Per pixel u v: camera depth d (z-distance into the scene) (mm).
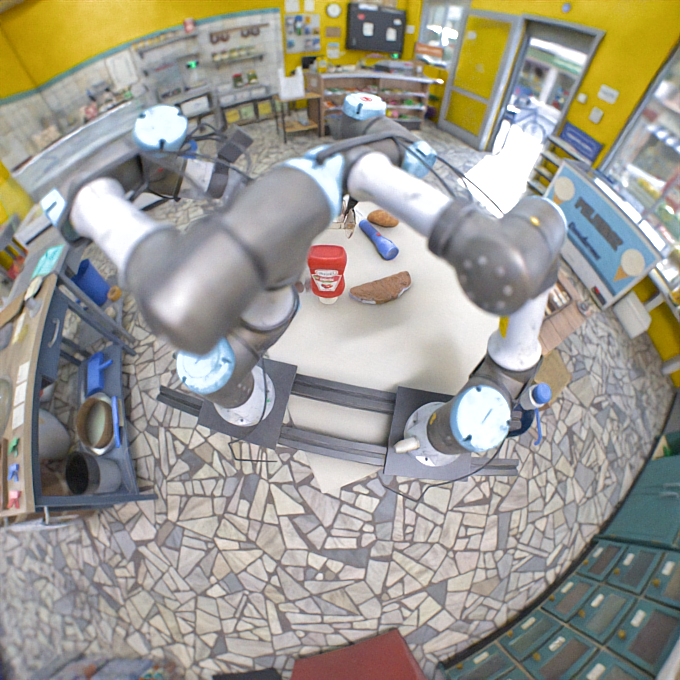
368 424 540
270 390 500
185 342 138
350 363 601
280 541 988
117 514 932
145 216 159
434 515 1050
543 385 764
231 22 1743
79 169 138
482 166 2640
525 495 1053
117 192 162
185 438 1194
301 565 932
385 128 278
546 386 762
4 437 366
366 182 238
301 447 478
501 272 167
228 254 145
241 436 477
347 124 302
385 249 707
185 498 1045
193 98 2464
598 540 776
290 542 988
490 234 172
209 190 324
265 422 492
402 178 219
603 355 1443
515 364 315
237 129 263
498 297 183
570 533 893
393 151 266
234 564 906
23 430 394
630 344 1497
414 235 799
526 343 295
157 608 695
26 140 1130
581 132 1437
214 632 682
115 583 712
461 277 205
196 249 137
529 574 817
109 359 1187
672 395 1231
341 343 623
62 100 1389
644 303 1516
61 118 1573
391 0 1850
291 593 852
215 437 1210
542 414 1264
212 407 500
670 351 1304
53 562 650
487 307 199
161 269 127
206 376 319
